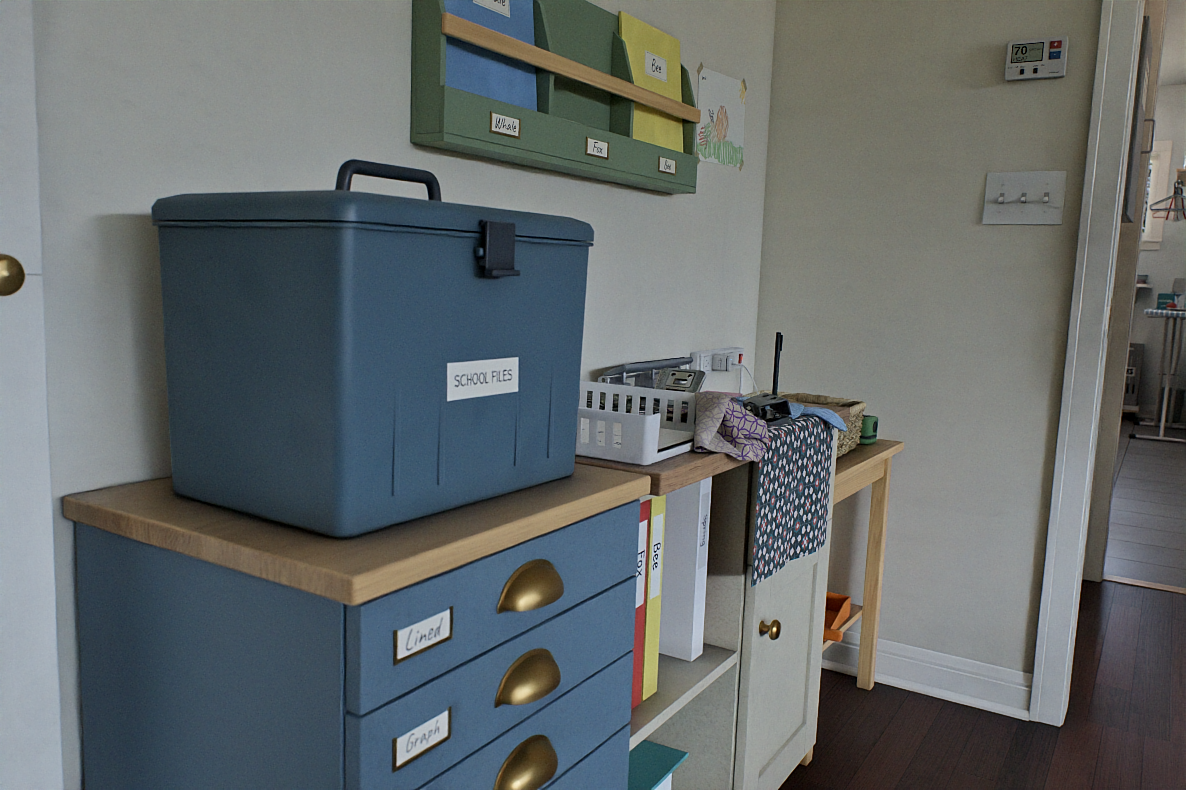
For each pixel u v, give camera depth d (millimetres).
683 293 2093
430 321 869
